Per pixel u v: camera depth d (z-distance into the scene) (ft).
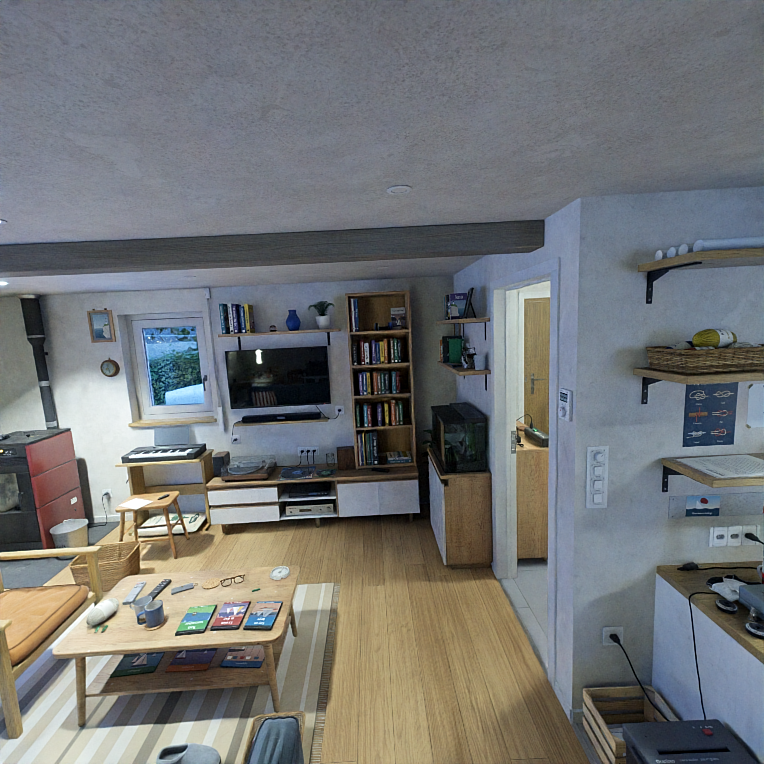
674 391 5.553
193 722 6.536
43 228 5.382
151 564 11.143
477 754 5.851
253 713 6.625
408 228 6.196
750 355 4.627
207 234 6.088
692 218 5.234
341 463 12.775
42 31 2.002
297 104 2.723
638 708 6.083
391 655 7.644
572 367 5.600
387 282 12.957
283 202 4.756
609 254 5.280
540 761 5.725
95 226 5.392
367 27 2.065
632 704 6.072
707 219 5.239
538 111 2.985
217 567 10.819
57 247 6.153
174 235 6.056
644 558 5.897
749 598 4.916
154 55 2.196
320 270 10.351
